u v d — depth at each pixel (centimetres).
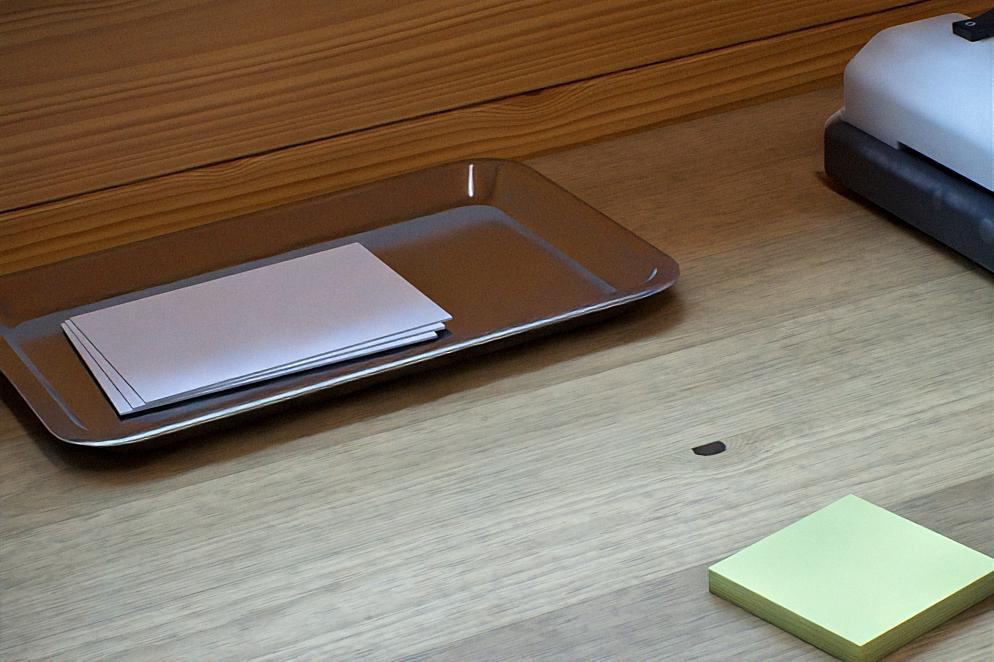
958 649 88.2
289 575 96.0
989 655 87.7
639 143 134.1
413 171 127.9
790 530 94.4
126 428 107.8
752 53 137.5
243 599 94.7
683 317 114.2
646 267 116.0
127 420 108.5
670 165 131.0
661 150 133.0
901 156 120.8
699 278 118.0
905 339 110.6
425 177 127.2
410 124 130.1
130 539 99.4
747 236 122.0
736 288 116.7
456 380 110.1
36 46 119.9
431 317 114.6
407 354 108.6
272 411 107.6
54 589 96.3
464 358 111.3
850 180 124.1
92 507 102.0
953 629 89.3
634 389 108.1
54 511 101.9
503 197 127.3
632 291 112.9
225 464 104.5
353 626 92.4
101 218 124.6
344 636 91.8
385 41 127.7
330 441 105.7
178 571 96.9
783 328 112.5
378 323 114.4
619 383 108.7
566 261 120.5
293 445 105.6
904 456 101.0
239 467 104.2
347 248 122.5
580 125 134.5
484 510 99.5
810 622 88.7
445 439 105.2
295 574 96.0
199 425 106.0
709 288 116.9
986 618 89.8
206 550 98.2
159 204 125.7
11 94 120.3
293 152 127.8
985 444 101.4
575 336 113.2
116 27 121.3
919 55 121.4
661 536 96.7
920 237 120.4
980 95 116.7
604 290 117.1
